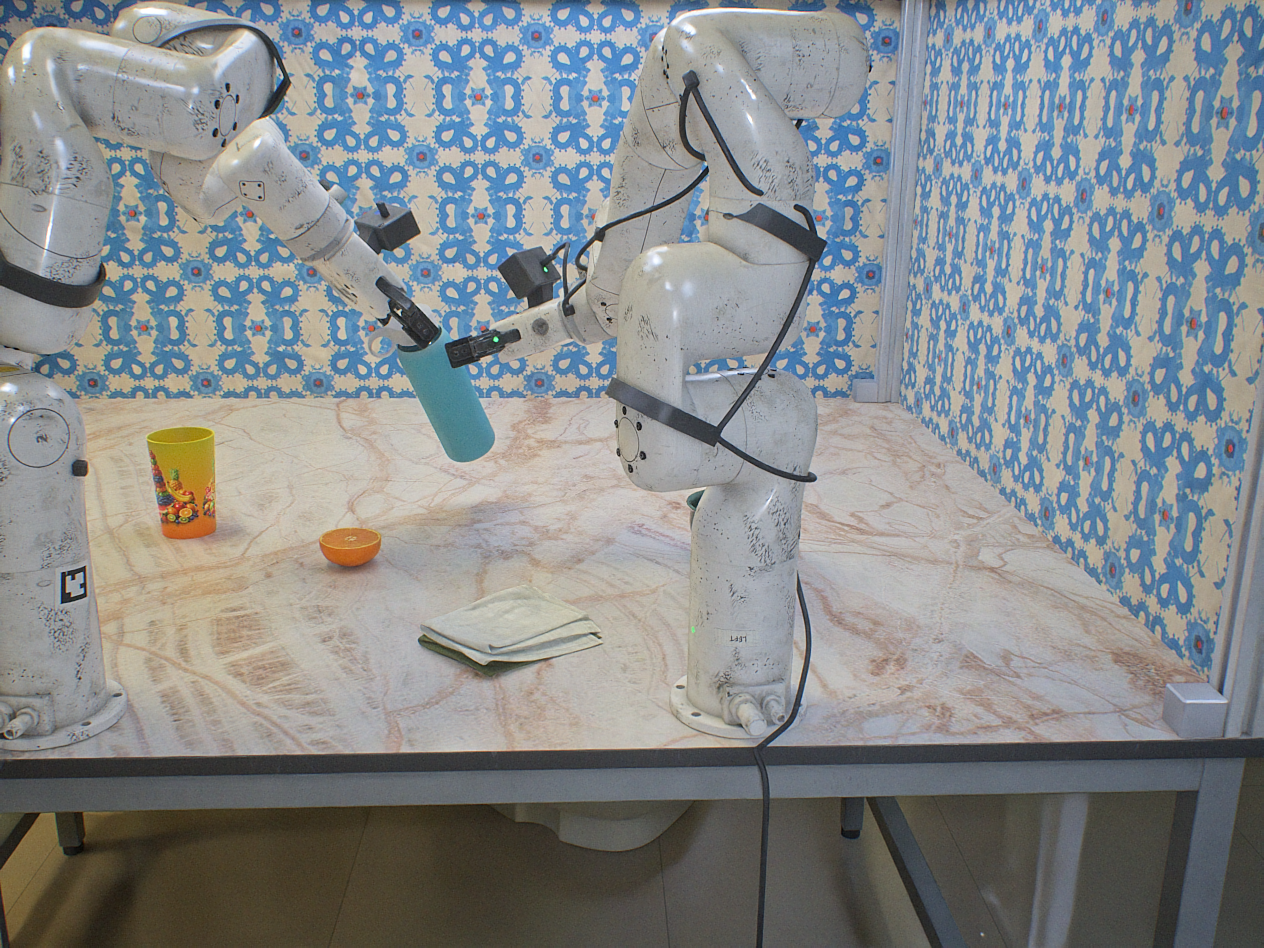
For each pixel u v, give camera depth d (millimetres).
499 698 1166
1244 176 1146
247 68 1107
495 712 1140
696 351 987
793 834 2571
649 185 1215
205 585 1421
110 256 2187
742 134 967
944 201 2027
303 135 2145
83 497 1071
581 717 1133
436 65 2124
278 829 2567
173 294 2212
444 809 2645
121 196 2159
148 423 2098
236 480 1801
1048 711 1155
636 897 2364
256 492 1749
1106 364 1434
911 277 2217
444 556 1518
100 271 1065
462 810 2642
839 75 1022
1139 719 1142
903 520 1667
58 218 997
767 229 983
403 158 2165
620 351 1021
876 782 1115
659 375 980
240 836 2541
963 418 1937
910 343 2225
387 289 1444
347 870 2435
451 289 2236
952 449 1992
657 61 1110
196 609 1356
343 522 1633
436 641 1256
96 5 2068
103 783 1074
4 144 1001
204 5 2077
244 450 1949
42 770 1056
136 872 2421
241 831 2558
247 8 2082
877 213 2237
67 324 1021
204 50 1127
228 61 1077
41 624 1052
